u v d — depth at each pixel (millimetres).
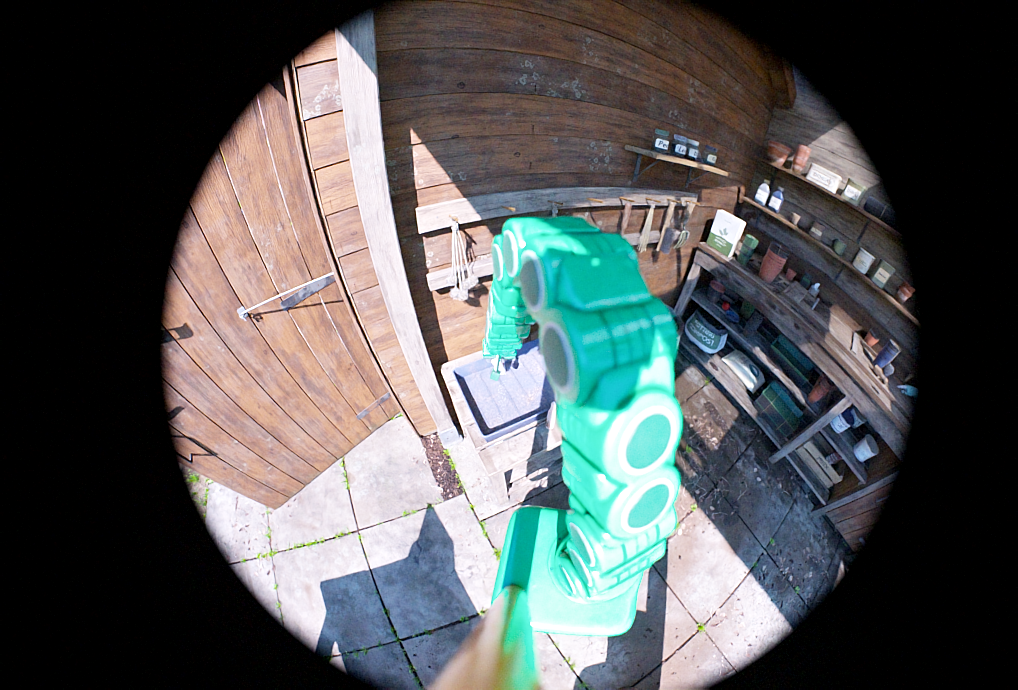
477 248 905
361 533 1013
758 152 1248
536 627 353
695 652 657
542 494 1299
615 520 227
